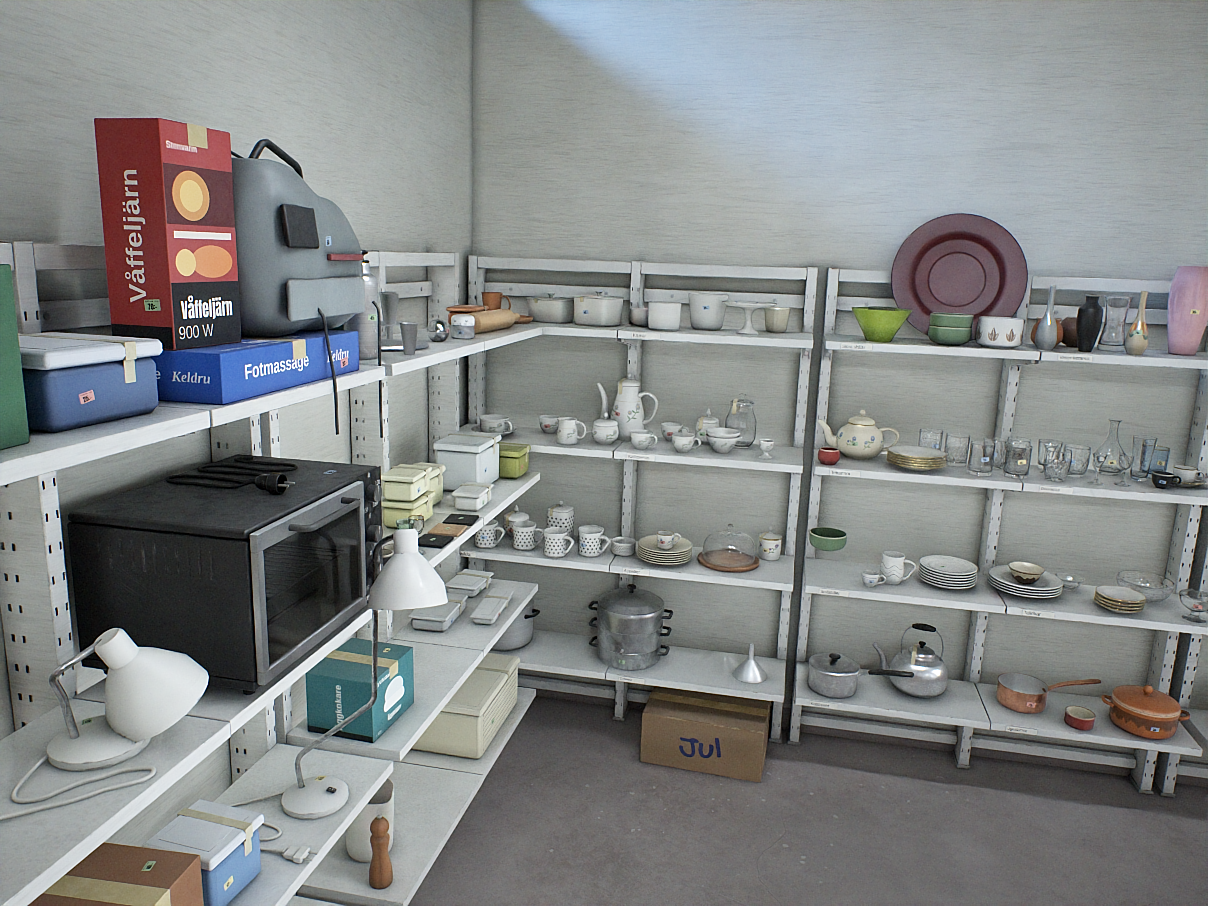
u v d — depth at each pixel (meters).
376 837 2.097
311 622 1.629
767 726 3.155
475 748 2.650
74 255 1.352
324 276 1.577
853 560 3.181
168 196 1.249
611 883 2.510
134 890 1.302
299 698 2.287
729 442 2.872
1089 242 2.820
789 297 3.024
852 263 2.981
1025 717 2.847
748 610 3.301
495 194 3.186
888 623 3.201
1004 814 2.888
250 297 1.454
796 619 3.269
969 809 2.909
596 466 3.312
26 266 1.267
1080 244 2.827
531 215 3.174
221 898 1.482
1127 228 2.790
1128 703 2.754
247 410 1.333
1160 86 2.696
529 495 3.391
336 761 1.946
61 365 1.055
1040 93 2.766
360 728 2.020
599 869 2.566
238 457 1.779
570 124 3.082
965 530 3.079
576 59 3.035
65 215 1.449
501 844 2.660
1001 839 2.762
